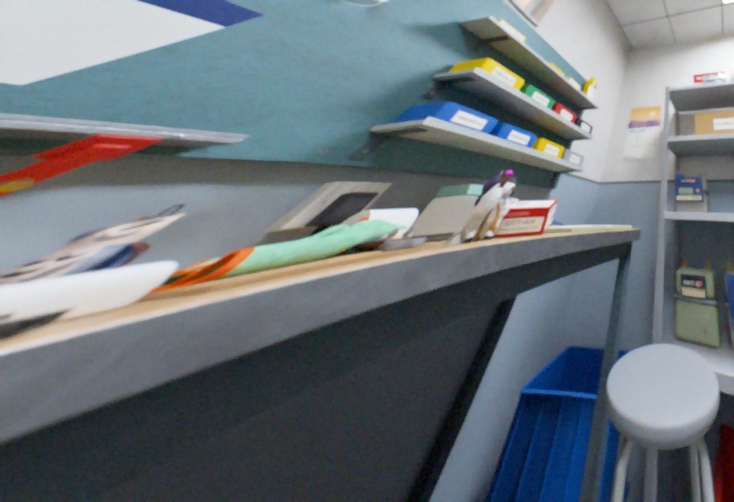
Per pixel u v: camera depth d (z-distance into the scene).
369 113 0.650
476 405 0.891
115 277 0.261
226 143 0.493
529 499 0.785
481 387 0.900
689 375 0.606
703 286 0.948
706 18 2.173
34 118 0.422
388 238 0.404
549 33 1.337
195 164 0.525
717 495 0.737
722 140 1.243
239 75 0.539
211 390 0.246
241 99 0.537
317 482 0.644
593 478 0.659
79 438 0.220
